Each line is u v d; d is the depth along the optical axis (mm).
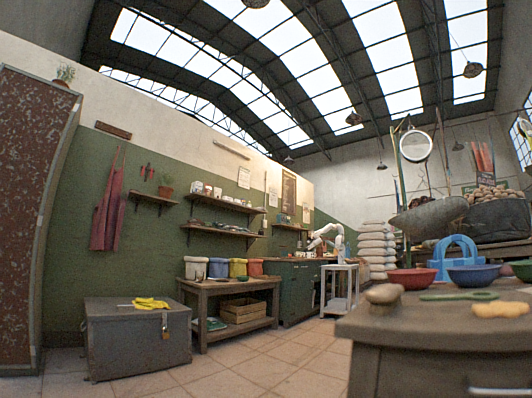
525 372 123
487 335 162
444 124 7709
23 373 541
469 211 1280
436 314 271
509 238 1012
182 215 2048
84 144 1343
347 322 295
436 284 542
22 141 736
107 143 1505
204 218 2257
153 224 1790
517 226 987
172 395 866
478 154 1911
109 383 806
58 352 889
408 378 225
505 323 166
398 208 1467
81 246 1261
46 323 925
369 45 5840
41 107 816
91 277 1280
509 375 136
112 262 1439
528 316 158
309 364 1380
